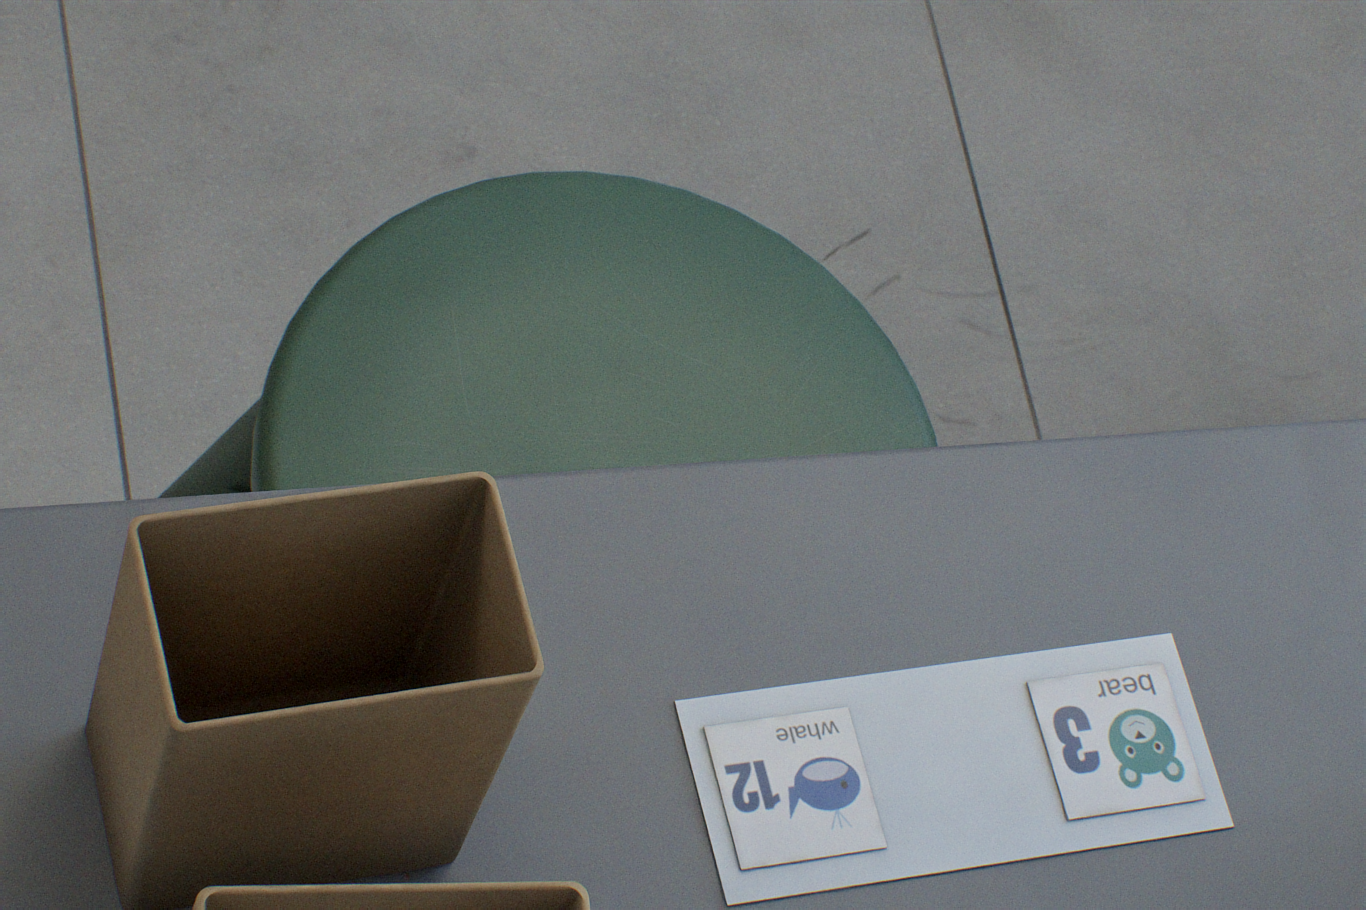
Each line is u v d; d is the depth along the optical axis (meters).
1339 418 1.867
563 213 1.388
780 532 1.041
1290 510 1.084
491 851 0.975
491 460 1.334
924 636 1.036
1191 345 1.867
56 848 0.948
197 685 0.958
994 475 1.066
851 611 1.034
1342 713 1.055
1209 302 1.883
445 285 1.362
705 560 1.031
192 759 0.858
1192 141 1.929
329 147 1.805
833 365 1.384
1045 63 1.931
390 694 0.857
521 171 1.824
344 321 1.344
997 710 1.029
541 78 1.853
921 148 1.887
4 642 0.971
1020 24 1.939
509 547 0.883
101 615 0.981
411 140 1.818
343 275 1.353
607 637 1.013
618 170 1.838
